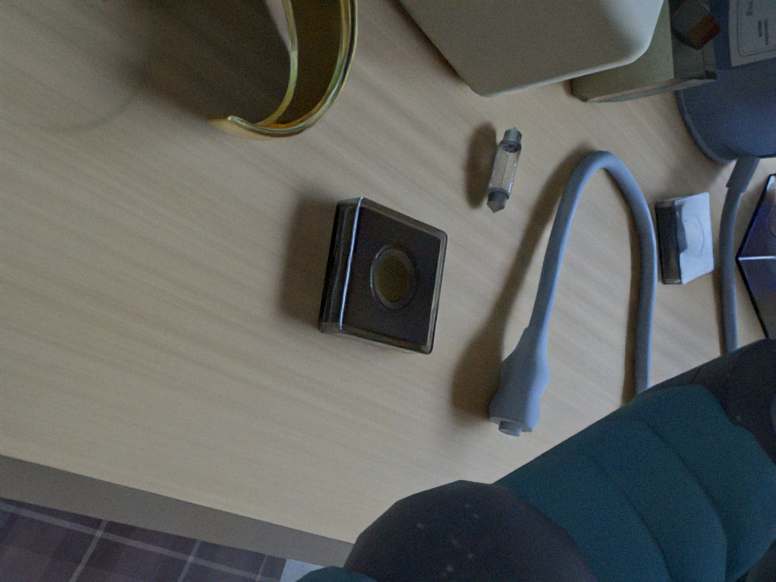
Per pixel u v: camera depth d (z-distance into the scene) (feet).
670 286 1.257
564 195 1.016
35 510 1.425
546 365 0.916
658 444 0.181
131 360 0.610
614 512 0.168
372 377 0.792
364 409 0.785
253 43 0.690
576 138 1.061
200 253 0.653
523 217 0.975
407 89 0.828
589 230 1.084
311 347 0.737
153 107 0.623
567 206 1.004
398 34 0.819
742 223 1.465
